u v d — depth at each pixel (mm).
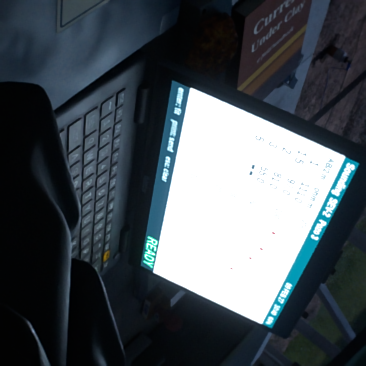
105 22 465
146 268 829
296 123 564
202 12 612
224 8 633
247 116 582
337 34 3718
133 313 1106
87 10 435
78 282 98
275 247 689
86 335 92
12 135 76
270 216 659
